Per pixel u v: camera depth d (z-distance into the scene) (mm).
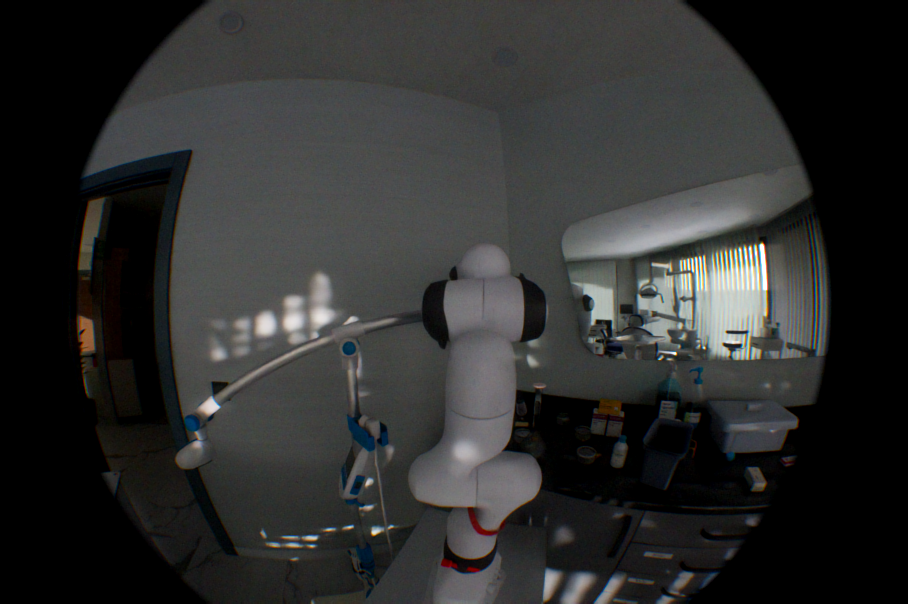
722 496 272
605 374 899
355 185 928
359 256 939
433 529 542
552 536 535
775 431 287
